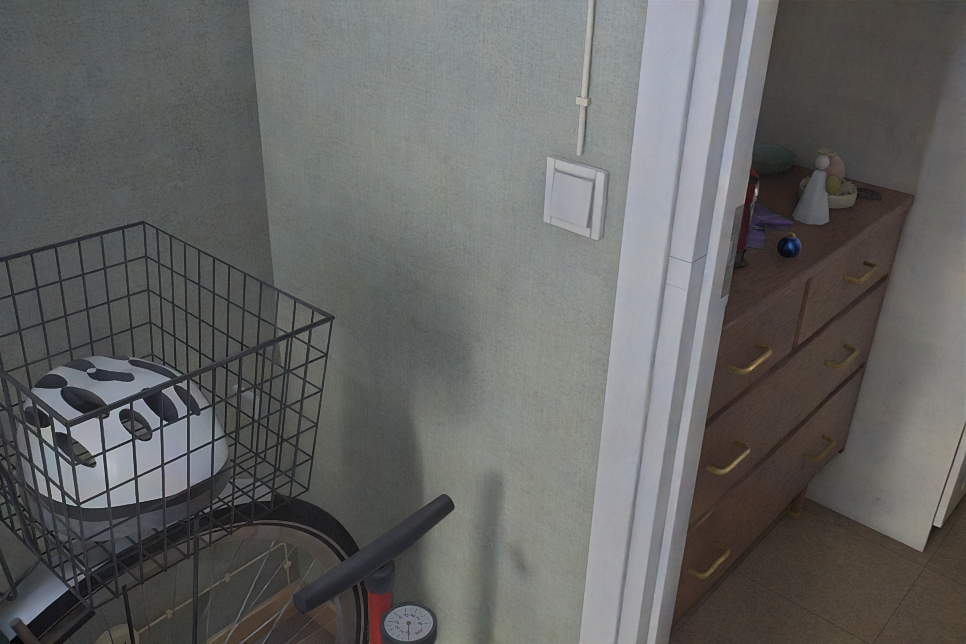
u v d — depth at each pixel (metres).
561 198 1.059
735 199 0.989
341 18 1.224
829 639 1.868
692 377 1.080
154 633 1.625
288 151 1.403
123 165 1.283
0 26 1.108
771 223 1.638
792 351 1.619
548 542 1.311
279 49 1.333
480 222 1.182
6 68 1.128
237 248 1.477
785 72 1.927
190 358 1.481
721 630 1.879
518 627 1.430
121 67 1.234
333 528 1.312
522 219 1.132
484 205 1.167
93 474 0.914
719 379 1.379
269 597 1.823
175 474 0.919
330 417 1.586
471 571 1.463
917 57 1.751
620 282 1.049
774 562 2.055
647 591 1.226
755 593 1.971
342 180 1.340
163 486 0.864
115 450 0.910
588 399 1.162
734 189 0.979
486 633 1.494
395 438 1.477
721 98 0.913
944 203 1.808
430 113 1.175
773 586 1.991
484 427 1.318
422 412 1.405
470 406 1.323
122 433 0.913
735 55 0.905
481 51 1.084
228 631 1.749
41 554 0.882
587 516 1.238
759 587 1.987
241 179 1.438
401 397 1.428
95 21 1.189
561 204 1.061
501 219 1.155
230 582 1.726
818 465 1.974
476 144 1.140
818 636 1.873
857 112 1.858
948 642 1.872
